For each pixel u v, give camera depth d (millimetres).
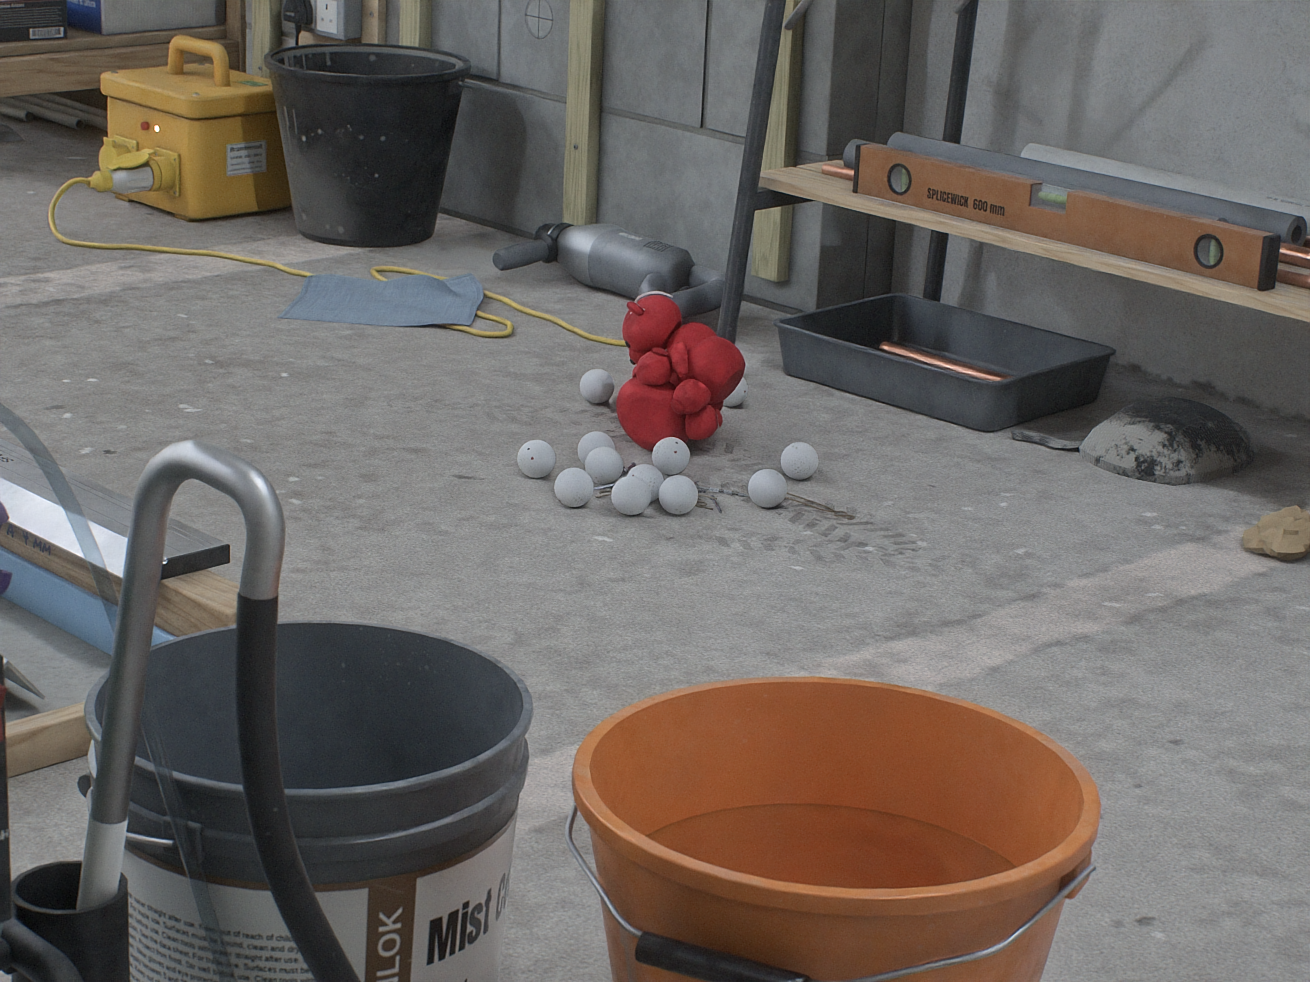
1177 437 3051
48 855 2011
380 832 1593
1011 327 3445
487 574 2647
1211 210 3085
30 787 2124
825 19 3557
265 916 1600
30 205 4151
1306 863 2101
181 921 1621
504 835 1686
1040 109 3524
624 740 1633
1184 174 3377
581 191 3940
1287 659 2526
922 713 1692
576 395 3275
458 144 4167
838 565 2722
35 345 3377
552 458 2938
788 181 3295
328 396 3220
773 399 3299
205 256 3882
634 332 3040
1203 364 3410
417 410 3181
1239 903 2028
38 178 4347
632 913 1505
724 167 3749
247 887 1594
